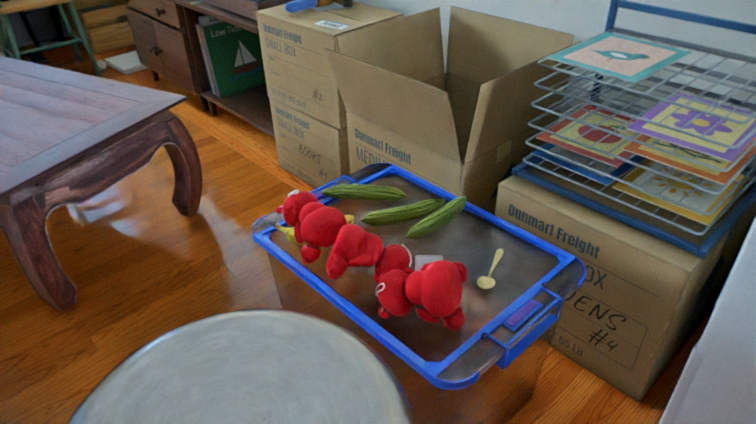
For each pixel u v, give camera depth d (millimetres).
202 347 602
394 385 562
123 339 1484
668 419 1192
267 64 1957
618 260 1164
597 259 1204
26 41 3632
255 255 1767
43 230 1427
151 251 1795
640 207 1235
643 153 1135
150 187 2122
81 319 1549
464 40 1811
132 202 2038
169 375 573
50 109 1690
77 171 1497
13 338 1494
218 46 2442
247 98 2510
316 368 577
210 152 2345
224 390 562
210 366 584
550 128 1342
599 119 1377
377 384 554
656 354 1190
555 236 1266
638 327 1197
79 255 1787
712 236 1112
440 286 912
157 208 2001
